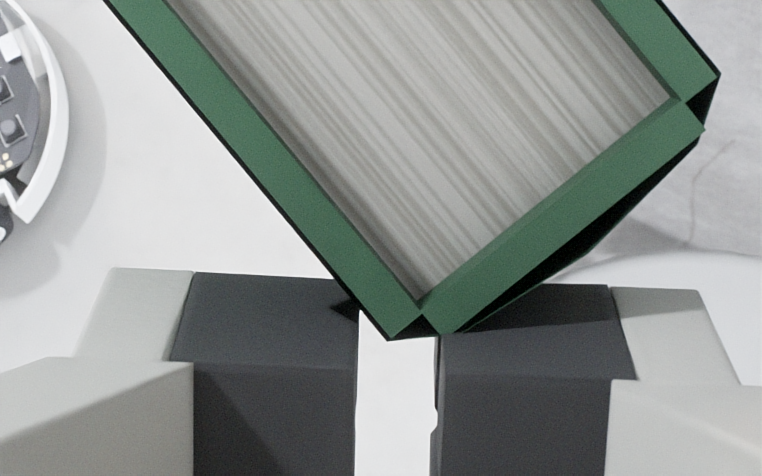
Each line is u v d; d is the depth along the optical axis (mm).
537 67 102
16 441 85
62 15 599
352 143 103
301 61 103
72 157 589
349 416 97
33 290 582
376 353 560
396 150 103
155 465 95
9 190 567
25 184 590
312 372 96
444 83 102
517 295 101
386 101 103
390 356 559
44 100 580
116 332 100
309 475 98
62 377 93
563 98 102
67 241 583
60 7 600
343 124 103
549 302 105
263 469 98
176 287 107
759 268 851
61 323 578
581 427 95
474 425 96
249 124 100
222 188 578
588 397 95
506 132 102
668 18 98
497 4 102
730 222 1302
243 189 577
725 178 1309
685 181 1313
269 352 98
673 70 98
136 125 587
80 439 89
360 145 103
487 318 103
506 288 100
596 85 102
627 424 93
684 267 856
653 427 91
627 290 107
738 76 1322
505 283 100
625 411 93
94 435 90
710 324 101
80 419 89
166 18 100
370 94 103
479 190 103
